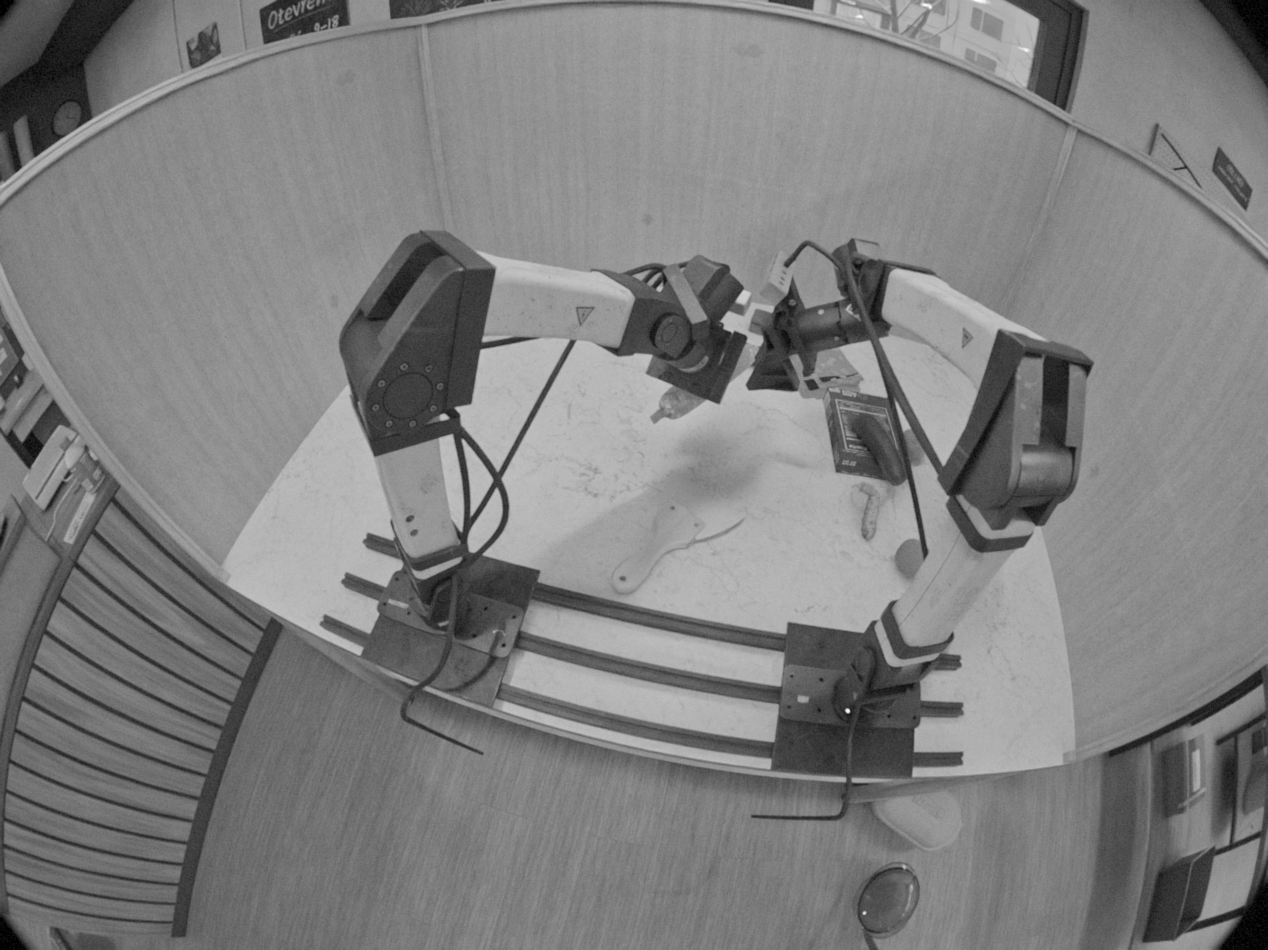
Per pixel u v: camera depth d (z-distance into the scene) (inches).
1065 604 22.63
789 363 22.20
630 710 21.16
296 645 54.12
